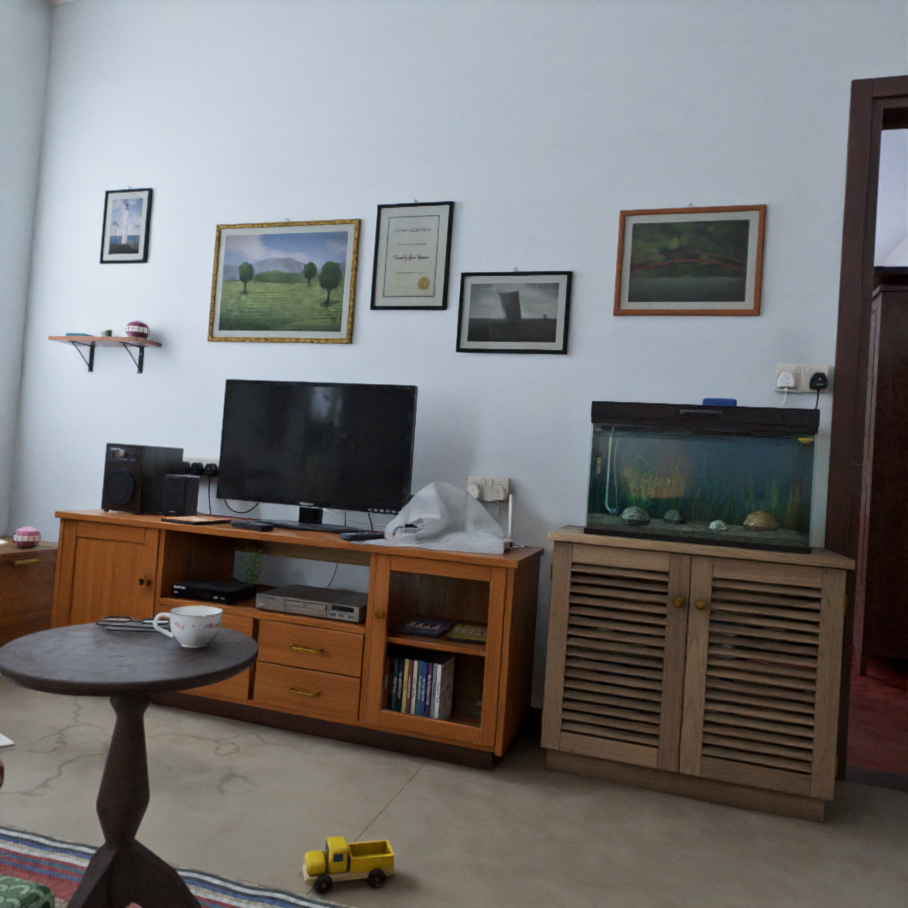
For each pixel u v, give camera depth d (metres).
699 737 1.921
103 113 3.121
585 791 1.961
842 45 2.251
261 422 2.520
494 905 1.414
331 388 2.444
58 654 1.115
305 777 1.925
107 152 3.105
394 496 2.357
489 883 1.489
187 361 2.931
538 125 2.534
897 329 3.486
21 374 3.192
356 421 2.410
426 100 2.667
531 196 2.530
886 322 3.499
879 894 1.552
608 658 2.002
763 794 1.913
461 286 2.576
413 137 2.676
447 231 2.601
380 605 2.110
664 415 2.021
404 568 2.093
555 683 2.041
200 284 2.930
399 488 2.353
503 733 1.987
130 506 2.534
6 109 3.051
